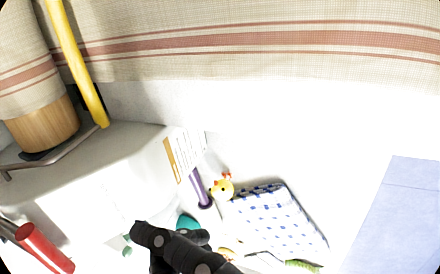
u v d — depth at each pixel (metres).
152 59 0.242
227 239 0.640
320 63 0.180
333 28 0.161
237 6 0.179
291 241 0.481
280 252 0.521
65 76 0.293
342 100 0.191
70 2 0.230
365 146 0.206
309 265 0.543
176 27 0.210
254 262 0.644
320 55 0.176
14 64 0.204
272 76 0.202
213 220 0.532
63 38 0.217
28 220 0.213
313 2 0.156
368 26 0.150
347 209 0.396
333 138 0.215
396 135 0.187
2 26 0.180
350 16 0.151
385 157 0.310
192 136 0.365
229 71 0.215
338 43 0.165
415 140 0.182
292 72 0.193
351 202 0.383
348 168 0.346
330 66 0.178
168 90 0.262
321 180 0.381
